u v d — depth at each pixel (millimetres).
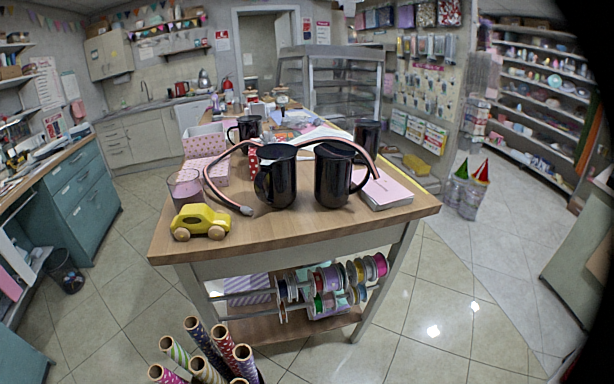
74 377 790
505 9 1538
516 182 2041
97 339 1024
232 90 3031
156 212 2146
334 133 942
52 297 1244
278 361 963
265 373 914
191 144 727
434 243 1477
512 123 2398
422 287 1191
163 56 2703
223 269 520
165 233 472
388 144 2708
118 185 2766
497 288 1017
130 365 919
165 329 1126
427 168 1951
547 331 621
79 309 1190
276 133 979
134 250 1697
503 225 1475
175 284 1409
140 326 1132
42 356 739
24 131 1323
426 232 1588
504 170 2334
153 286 1392
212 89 2750
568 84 1211
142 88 2670
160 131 2779
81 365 863
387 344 949
